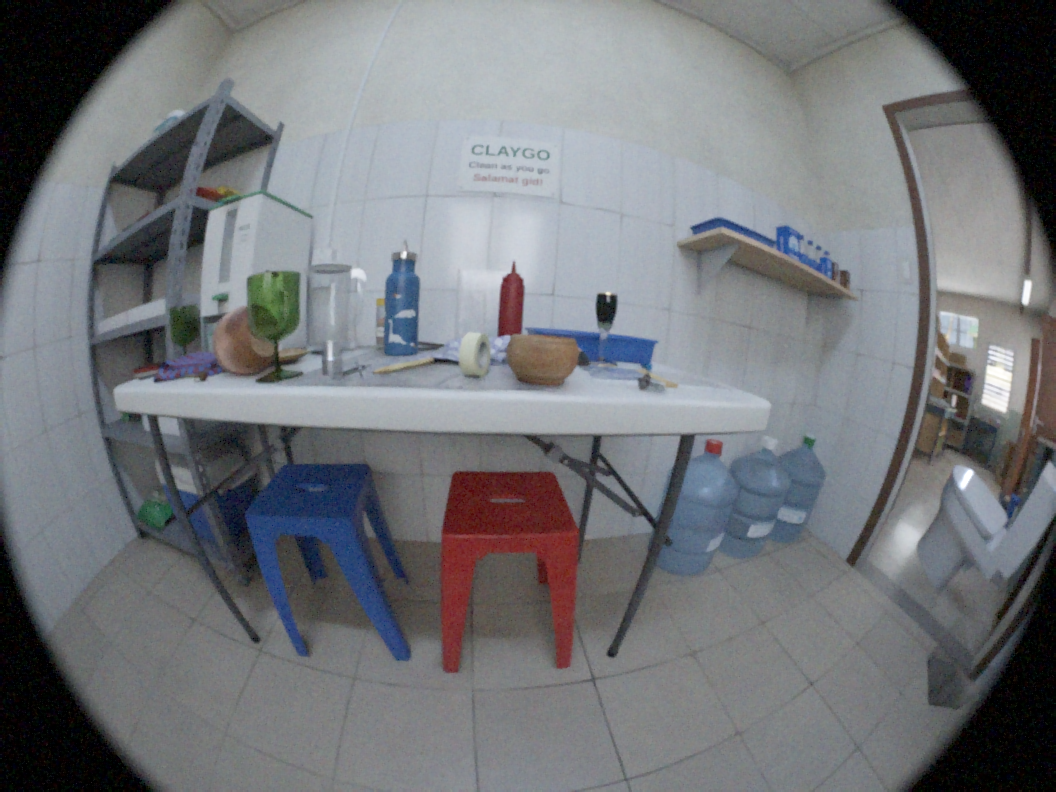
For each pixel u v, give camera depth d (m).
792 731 0.267
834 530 0.926
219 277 0.463
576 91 0.697
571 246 0.863
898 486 0.671
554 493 0.660
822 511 1.022
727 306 0.977
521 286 0.637
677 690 0.510
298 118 0.577
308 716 0.337
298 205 0.695
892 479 0.657
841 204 0.771
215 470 0.652
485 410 0.321
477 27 0.550
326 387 0.306
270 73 0.438
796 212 0.896
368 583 0.524
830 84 0.431
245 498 0.797
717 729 0.366
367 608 0.531
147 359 0.666
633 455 1.086
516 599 0.855
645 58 0.649
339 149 0.661
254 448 0.889
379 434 0.945
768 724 0.322
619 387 0.400
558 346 0.342
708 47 0.610
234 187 0.604
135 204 0.347
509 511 0.584
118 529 0.413
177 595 0.440
